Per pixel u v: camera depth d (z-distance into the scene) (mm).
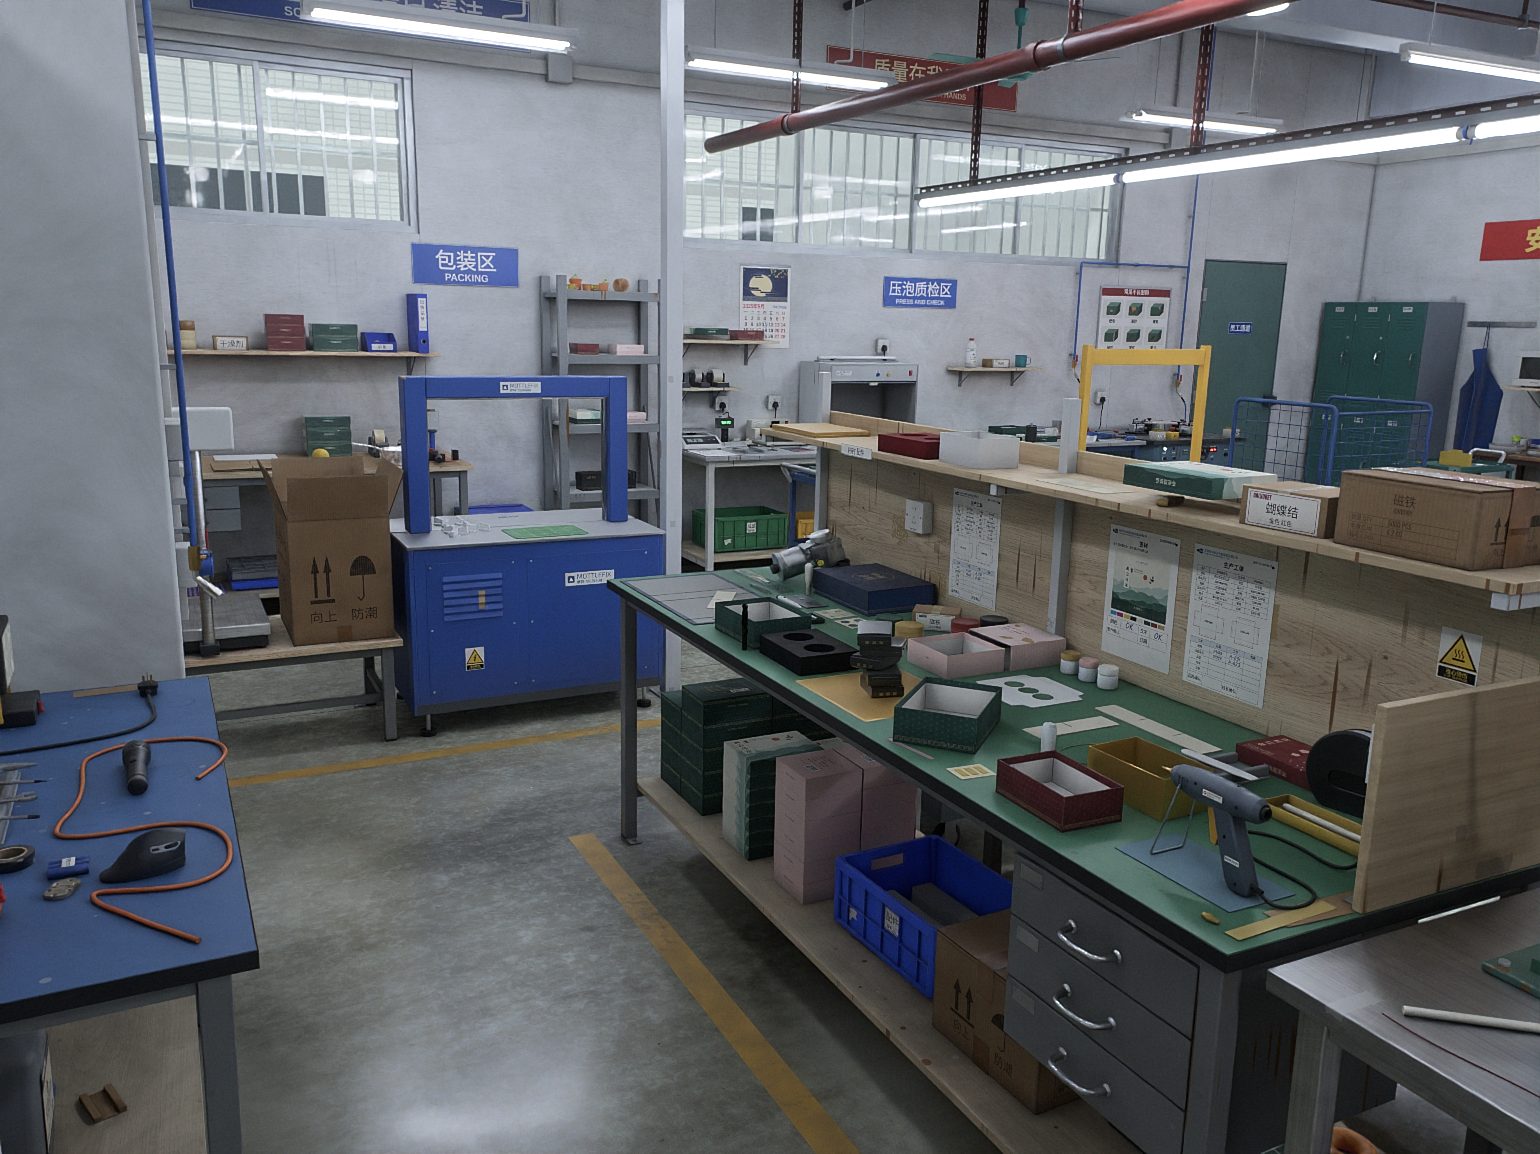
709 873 3561
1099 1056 1858
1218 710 2505
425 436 4630
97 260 2685
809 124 6242
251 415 6527
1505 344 9213
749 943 3173
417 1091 2556
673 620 3191
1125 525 2704
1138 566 2676
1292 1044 1790
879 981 2673
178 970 1525
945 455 2977
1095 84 8617
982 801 2040
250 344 6459
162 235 6182
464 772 4290
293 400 6607
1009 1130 2200
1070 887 1889
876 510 3636
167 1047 2395
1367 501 1928
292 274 6486
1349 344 9863
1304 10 7077
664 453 4991
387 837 3757
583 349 6988
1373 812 1655
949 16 7982
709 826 3452
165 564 2862
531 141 6916
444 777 4241
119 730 2345
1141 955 1758
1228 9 3844
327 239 6530
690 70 7258
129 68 2647
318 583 4364
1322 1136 1582
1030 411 8922
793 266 7816
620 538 4803
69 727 2357
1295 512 2066
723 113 7453
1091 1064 1876
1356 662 2209
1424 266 9734
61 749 2242
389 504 4459
